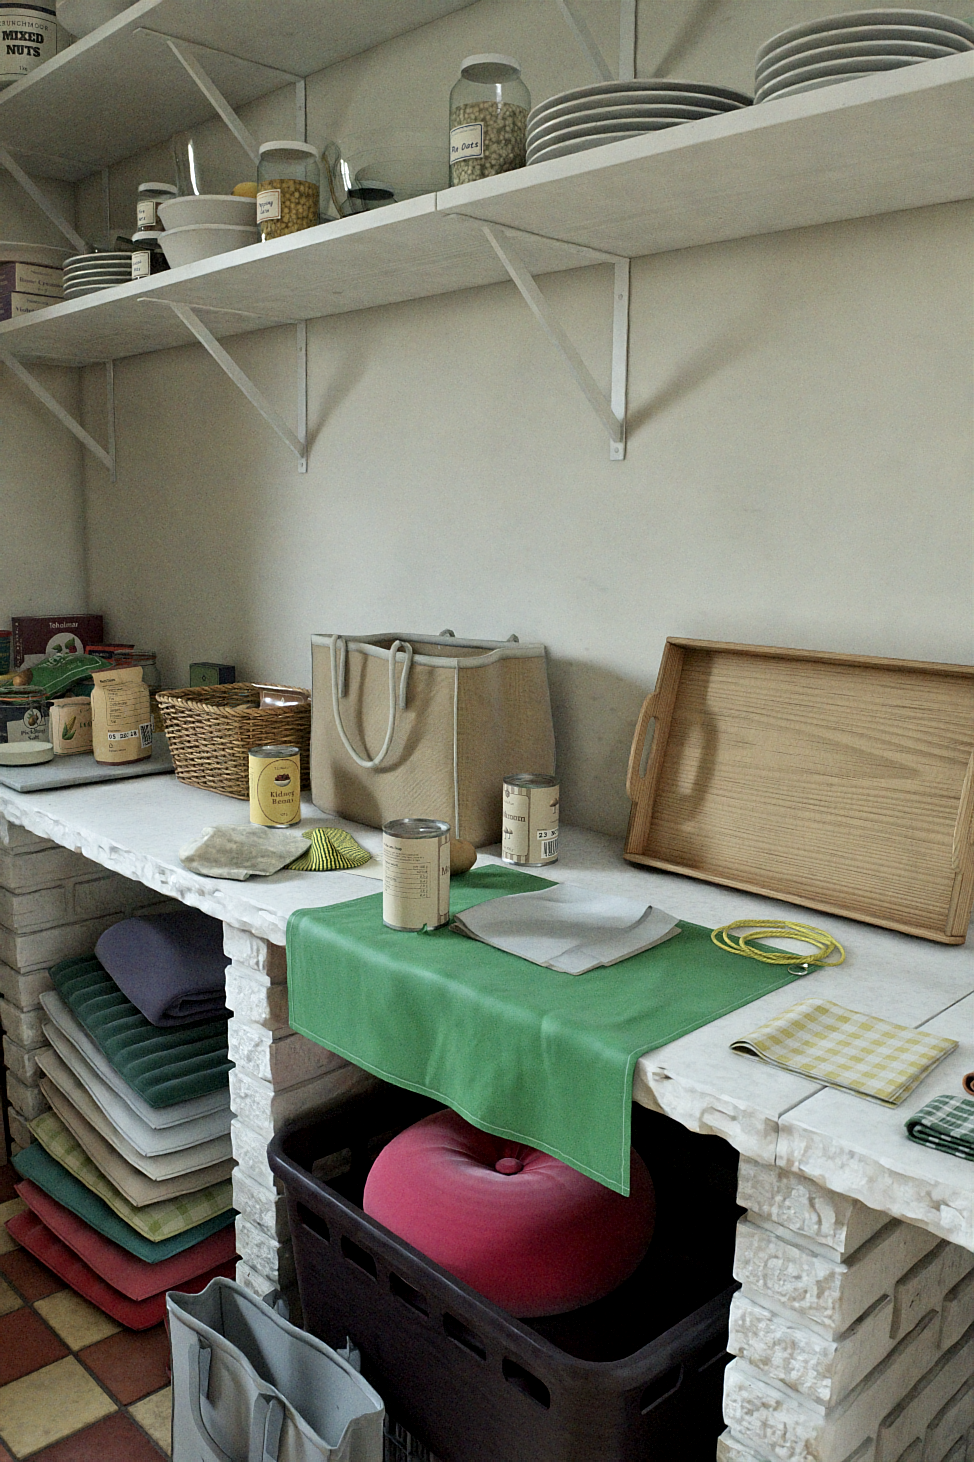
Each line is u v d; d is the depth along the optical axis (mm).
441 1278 1173
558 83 1630
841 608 1417
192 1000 1932
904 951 1250
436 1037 1175
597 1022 1059
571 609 1727
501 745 1647
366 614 2069
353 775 1741
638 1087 996
